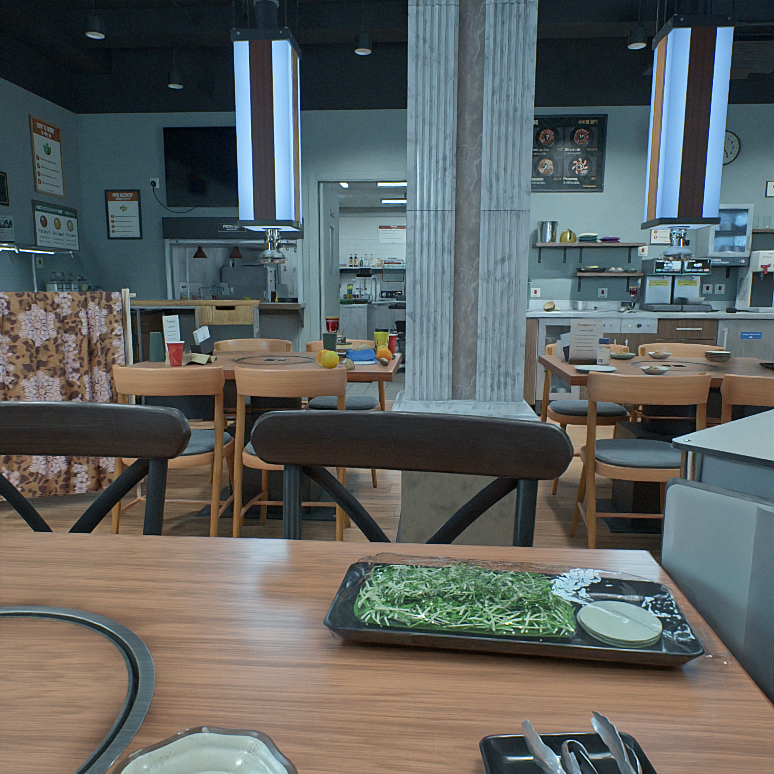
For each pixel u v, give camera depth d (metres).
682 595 0.750
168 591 0.755
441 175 2.210
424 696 0.562
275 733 0.515
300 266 6.062
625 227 5.861
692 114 2.728
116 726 0.524
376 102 5.837
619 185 5.807
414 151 2.204
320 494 3.387
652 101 2.945
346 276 13.539
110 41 5.339
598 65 5.661
